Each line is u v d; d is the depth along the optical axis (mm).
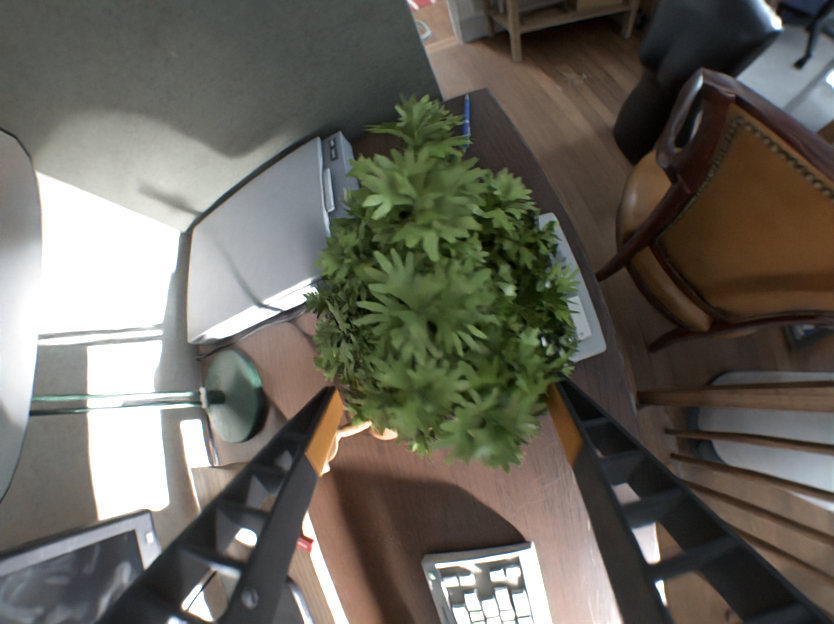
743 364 666
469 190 71
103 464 265
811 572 129
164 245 490
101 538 134
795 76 627
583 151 1021
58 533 111
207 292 425
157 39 183
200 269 449
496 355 80
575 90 1074
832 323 193
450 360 81
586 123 1032
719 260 321
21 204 66
